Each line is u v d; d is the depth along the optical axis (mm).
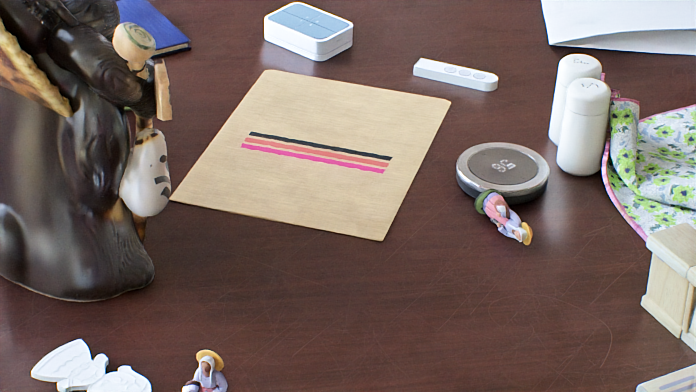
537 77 1561
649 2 1651
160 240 1294
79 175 1169
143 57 1106
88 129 1145
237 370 1151
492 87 1531
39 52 1130
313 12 1619
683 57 1608
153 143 1167
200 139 1437
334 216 1331
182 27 1634
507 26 1658
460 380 1149
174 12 1664
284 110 1486
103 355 1154
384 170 1397
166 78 1127
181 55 1579
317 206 1343
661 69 1583
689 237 1191
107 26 1147
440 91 1530
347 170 1396
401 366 1161
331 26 1592
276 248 1289
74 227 1196
